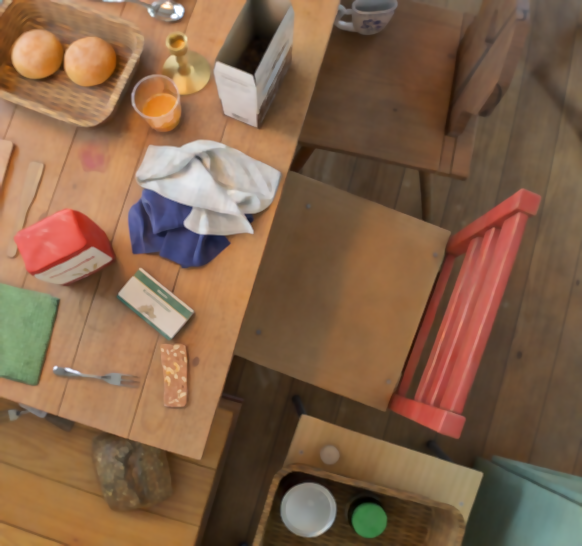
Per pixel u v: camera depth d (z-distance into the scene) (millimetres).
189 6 1109
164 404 1018
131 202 1065
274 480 1164
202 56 1092
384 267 1350
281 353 1328
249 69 1030
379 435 1753
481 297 991
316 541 1277
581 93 1879
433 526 1270
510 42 985
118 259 1053
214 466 1294
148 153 1073
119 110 1085
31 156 1074
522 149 1855
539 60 1891
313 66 1095
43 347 1029
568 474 1633
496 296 942
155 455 1233
